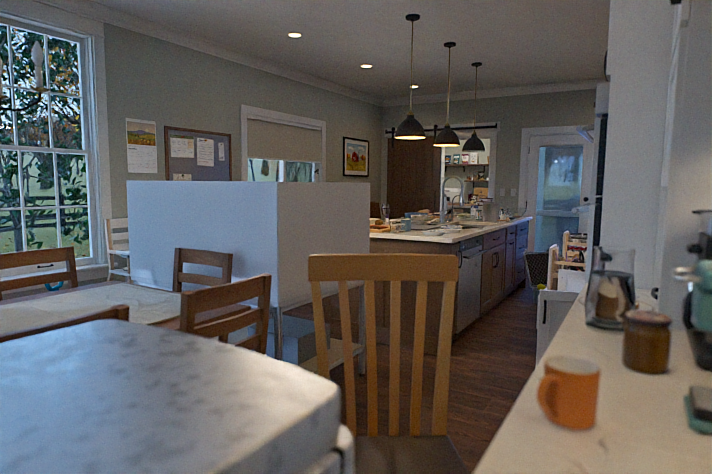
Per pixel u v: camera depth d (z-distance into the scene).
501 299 5.375
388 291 3.815
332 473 0.740
